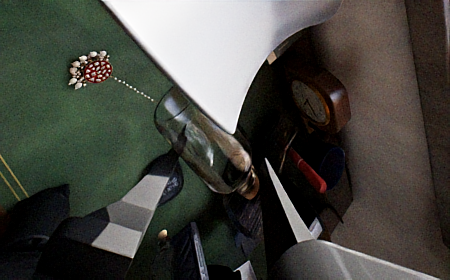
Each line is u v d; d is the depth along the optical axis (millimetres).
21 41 237
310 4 69
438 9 243
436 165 318
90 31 270
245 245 383
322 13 77
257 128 414
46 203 233
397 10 309
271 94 432
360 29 378
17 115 236
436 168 320
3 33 229
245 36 53
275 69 437
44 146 248
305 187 490
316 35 493
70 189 261
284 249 97
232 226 386
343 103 335
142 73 303
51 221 221
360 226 651
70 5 259
